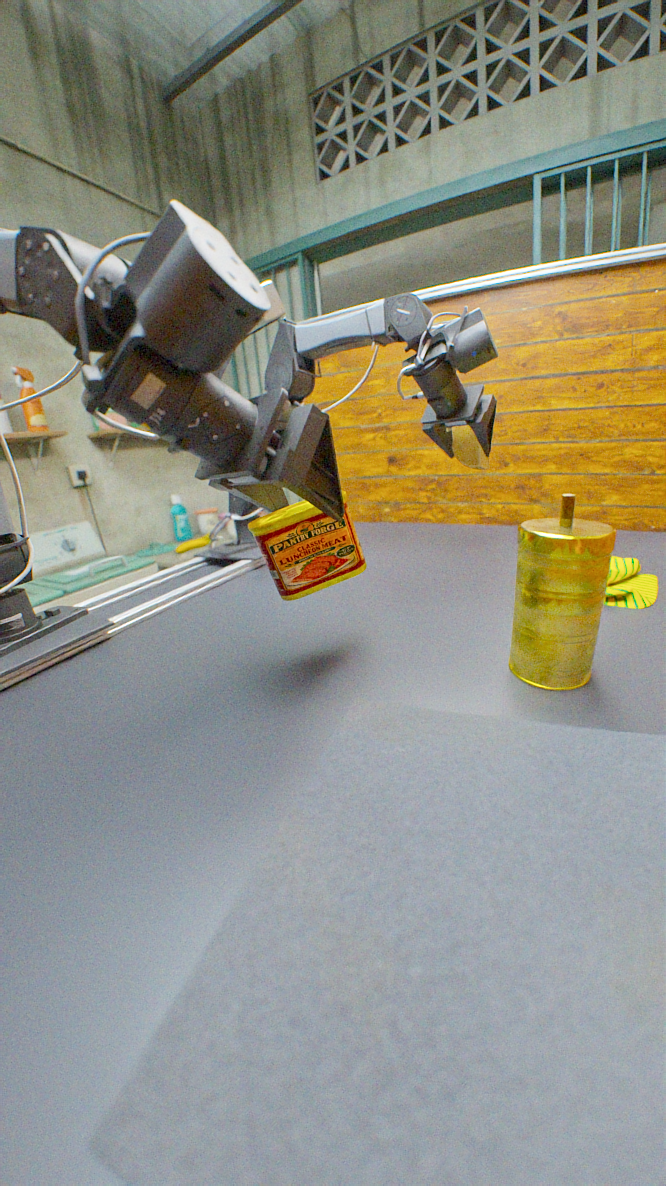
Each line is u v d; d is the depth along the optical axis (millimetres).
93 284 198
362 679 372
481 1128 101
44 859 203
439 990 138
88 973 150
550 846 193
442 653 405
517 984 137
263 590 644
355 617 511
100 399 232
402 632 459
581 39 1050
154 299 192
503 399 864
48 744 303
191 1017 134
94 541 1459
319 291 1864
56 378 1363
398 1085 113
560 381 796
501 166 1230
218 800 245
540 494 907
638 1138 93
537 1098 105
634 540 762
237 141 1637
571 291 720
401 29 1202
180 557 1566
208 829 223
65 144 1218
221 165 1718
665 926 148
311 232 1672
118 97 1340
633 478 801
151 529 1851
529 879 178
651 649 369
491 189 1312
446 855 195
